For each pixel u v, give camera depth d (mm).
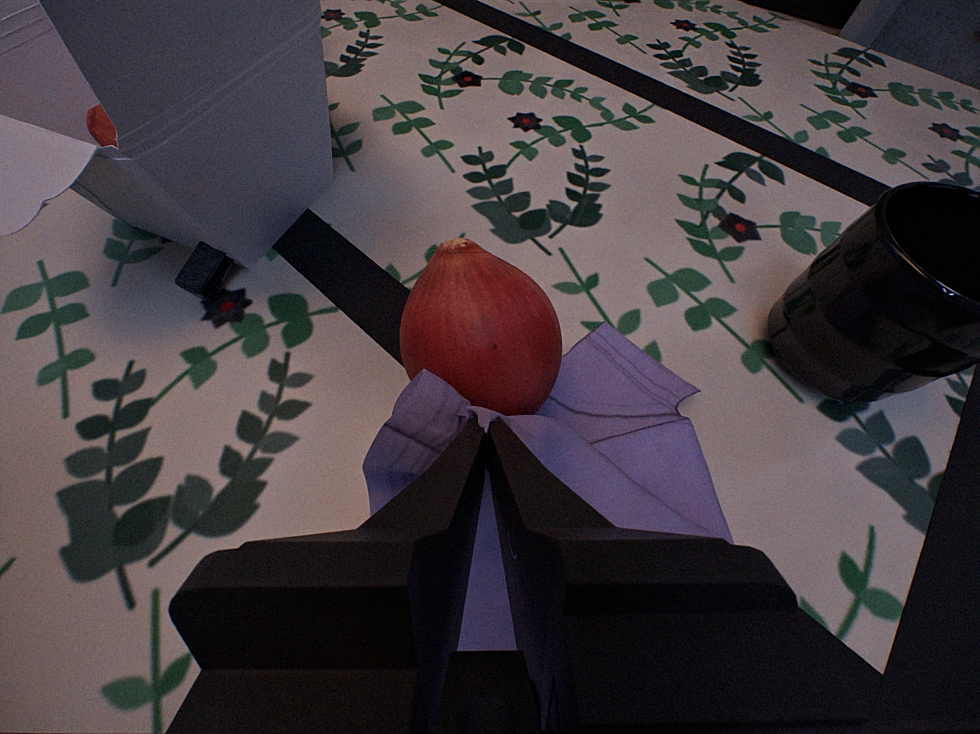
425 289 151
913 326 152
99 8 119
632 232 266
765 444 198
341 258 245
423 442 122
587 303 236
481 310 141
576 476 160
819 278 182
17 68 192
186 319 220
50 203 260
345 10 410
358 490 180
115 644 149
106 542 165
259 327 219
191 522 171
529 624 73
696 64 382
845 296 169
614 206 278
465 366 142
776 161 311
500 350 141
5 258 236
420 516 73
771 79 374
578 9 431
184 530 169
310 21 200
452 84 347
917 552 175
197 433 189
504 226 264
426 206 271
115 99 135
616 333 224
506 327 141
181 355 209
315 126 237
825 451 197
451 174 288
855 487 189
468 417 121
